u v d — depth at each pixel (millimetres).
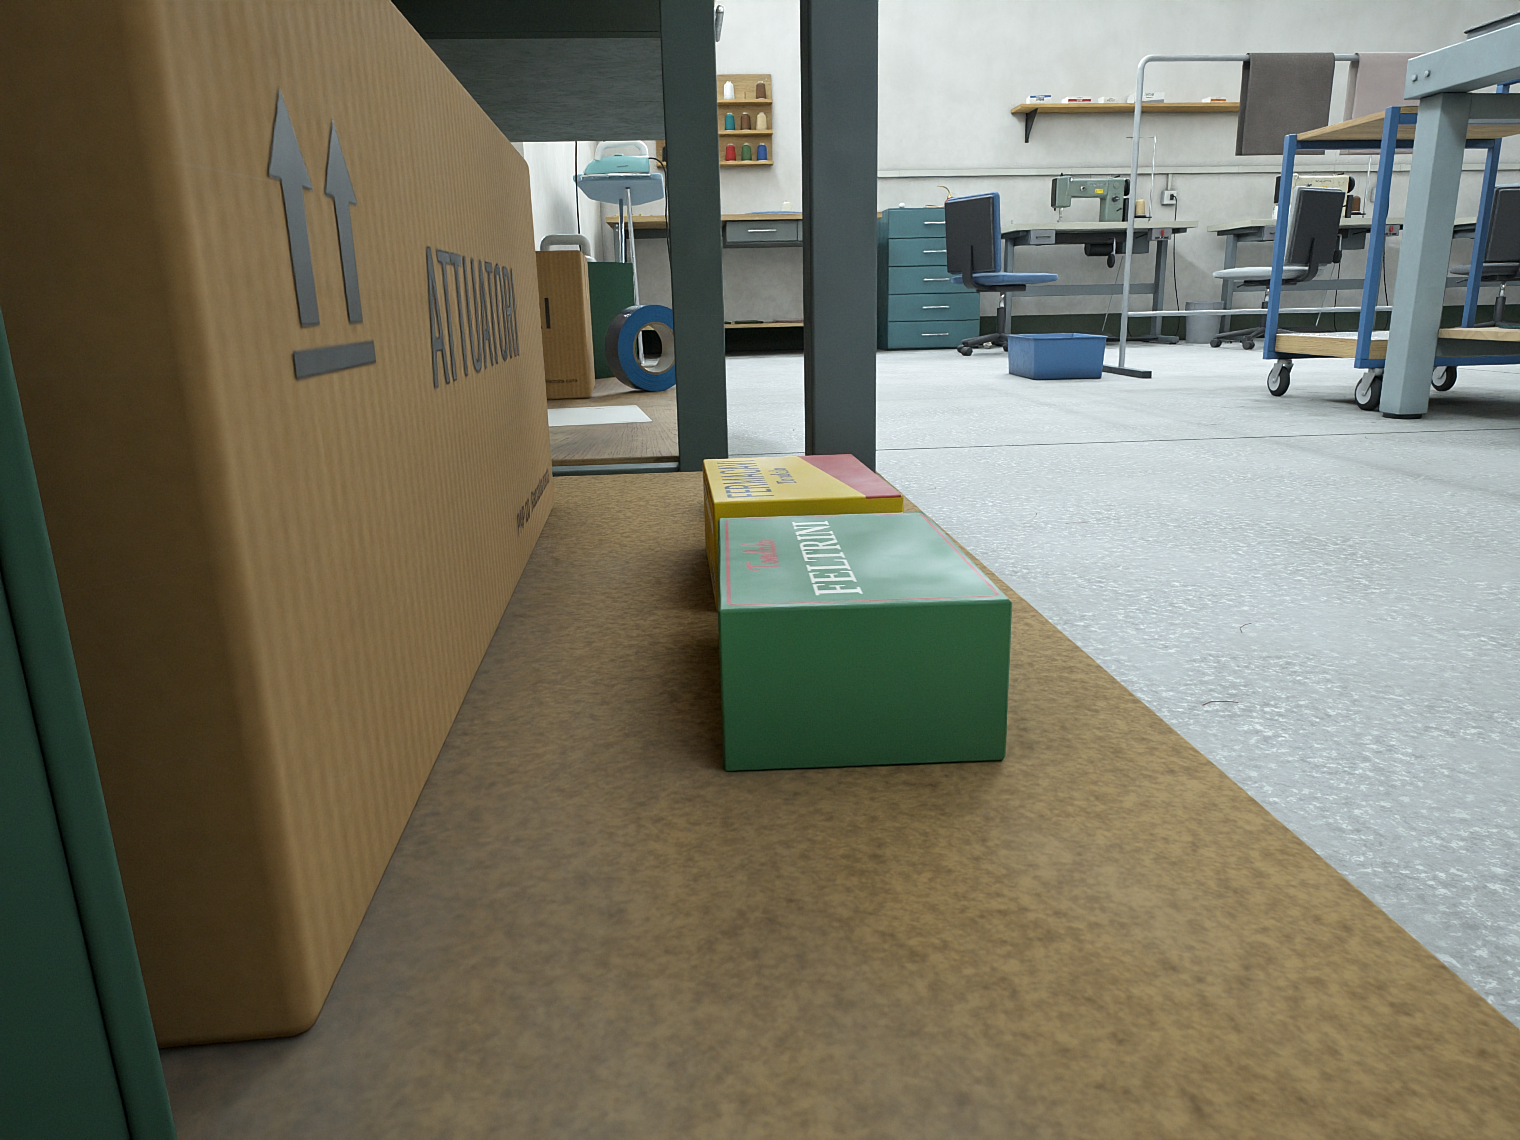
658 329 1639
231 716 151
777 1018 170
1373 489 1713
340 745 187
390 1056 164
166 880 156
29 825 67
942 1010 171
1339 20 6714
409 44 274
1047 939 190
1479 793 680
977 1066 159
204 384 140
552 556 489
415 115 277
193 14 140
